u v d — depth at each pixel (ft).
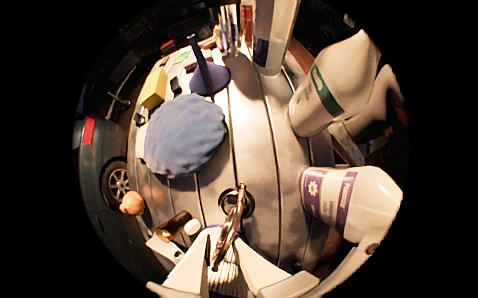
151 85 0.549
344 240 1.785
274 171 0.538
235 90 0.635
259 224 0.489
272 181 0.530
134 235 1.342
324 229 0.430
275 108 0.598
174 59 0.799
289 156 0.546
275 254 0.430
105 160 1.246
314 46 3.978
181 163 0.430
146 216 0.513
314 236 0.430
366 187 2.233
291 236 0.454
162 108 0.534
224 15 0.262
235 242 0.164
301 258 0.389
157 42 2.773
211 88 0.600
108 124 1.453
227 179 0.545
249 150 0.564
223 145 0.577
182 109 0.499
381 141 2.410
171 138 0.441
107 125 1.394
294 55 3.625
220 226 0.482
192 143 0.446
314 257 0.366
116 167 1.776
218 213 0.514
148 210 0.524
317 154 0.536
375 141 2.521
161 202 0.535
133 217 1.856
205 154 0.455
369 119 0.517
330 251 1.798
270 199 0.513
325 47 3.142
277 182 0.568
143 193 0.551
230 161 0.560
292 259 0.399
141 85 4.090
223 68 0.596
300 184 0.515
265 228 0.482
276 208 0.501
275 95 0.614
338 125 0.964
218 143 0.476
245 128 0.586
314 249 0.395
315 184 0.365
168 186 0.556
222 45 0.558
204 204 0.526
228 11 0.231
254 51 0.486
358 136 0.795
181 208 0.525
